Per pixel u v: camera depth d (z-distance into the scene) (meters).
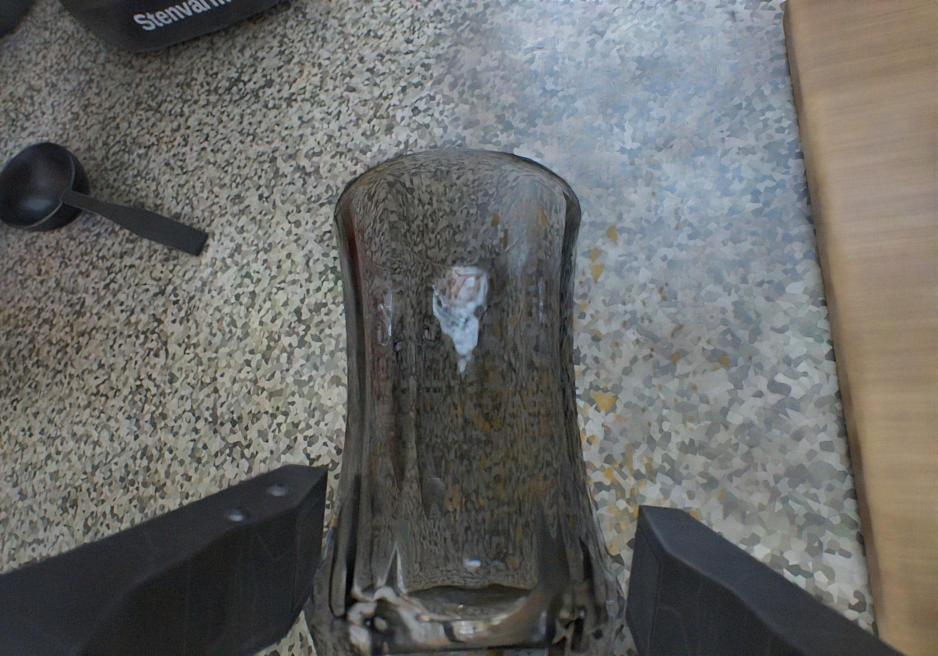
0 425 0.256
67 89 0.329
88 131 0.306
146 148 0.281
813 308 0.148
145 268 0.253
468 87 0.215
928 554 0.112
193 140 0.269
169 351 0.231
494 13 0.222
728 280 0.158
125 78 0.309
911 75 0.141
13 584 0.074
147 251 0.256
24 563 0.224
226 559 0.094
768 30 0.177
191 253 0.240
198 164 0.262
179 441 0.214
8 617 0.068
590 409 0.161
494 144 0.203
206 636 0.091
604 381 0.162
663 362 0.158
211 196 0.251
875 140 0.140
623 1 0.201
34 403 0.252
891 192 0.135
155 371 0.230
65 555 0.082
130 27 0.277
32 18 0.375
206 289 0.234
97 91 0.315
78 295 0.265
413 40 0.235
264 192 0.239
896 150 0.137
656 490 0.148
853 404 0.127
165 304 0.240
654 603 0.105
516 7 0.219
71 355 0.253
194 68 0.287
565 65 0.202
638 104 0.186
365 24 0.249
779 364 0.147
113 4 0.264
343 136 0.232
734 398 0.148
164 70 0.297
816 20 0.155
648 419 0.154
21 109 0.342
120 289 0.255
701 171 0.171
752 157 0.166
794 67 0.160
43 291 0.276
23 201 0.279
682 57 0.185
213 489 0.201
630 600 0.120
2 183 0.272
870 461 0.121
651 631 0.105
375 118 0.229
